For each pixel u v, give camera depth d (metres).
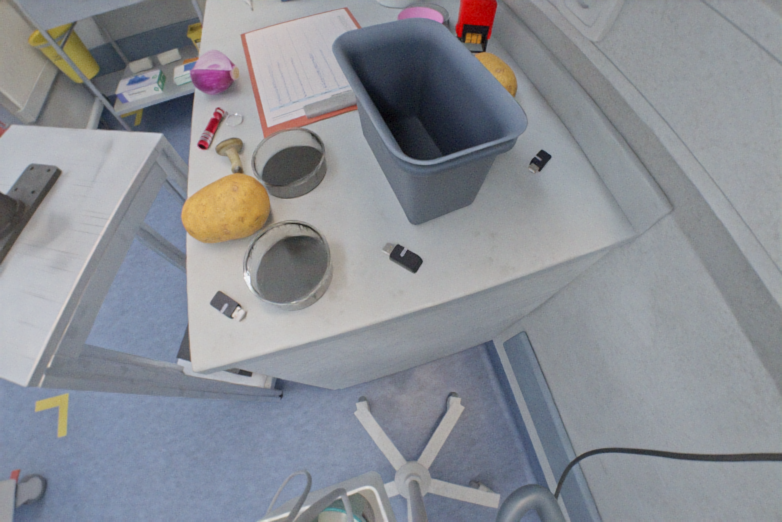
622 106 0.374
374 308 0.343
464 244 0.378
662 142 0.279
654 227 0.378
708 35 0.208
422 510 0.590
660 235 0.372
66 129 0.444
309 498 0.420
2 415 0.987
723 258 0.297
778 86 0.176
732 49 0.196
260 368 0.419
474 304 0.464
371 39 0.343
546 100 0.492
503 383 1.104
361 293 0.349
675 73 0.244
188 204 0.322
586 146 0.438
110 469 0.947
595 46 0.318
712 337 0.326
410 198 0.329
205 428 1.035
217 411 1.064
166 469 0.965
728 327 0.305
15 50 1.006
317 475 0.992
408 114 0.452
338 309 0.341
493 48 0.555
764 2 0.170
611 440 0.559
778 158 0.188
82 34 1.342
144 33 1.450
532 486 0.243
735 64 0.197
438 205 0.358
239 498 0.944
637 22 0.261
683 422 0.386
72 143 0.430
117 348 1.136
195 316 0.331
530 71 0.506
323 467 1.005
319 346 0.400
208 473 0.971
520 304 0.613
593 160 0.433
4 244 0.339
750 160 0.207
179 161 0.485
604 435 0.579
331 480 0.988
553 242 0.382
